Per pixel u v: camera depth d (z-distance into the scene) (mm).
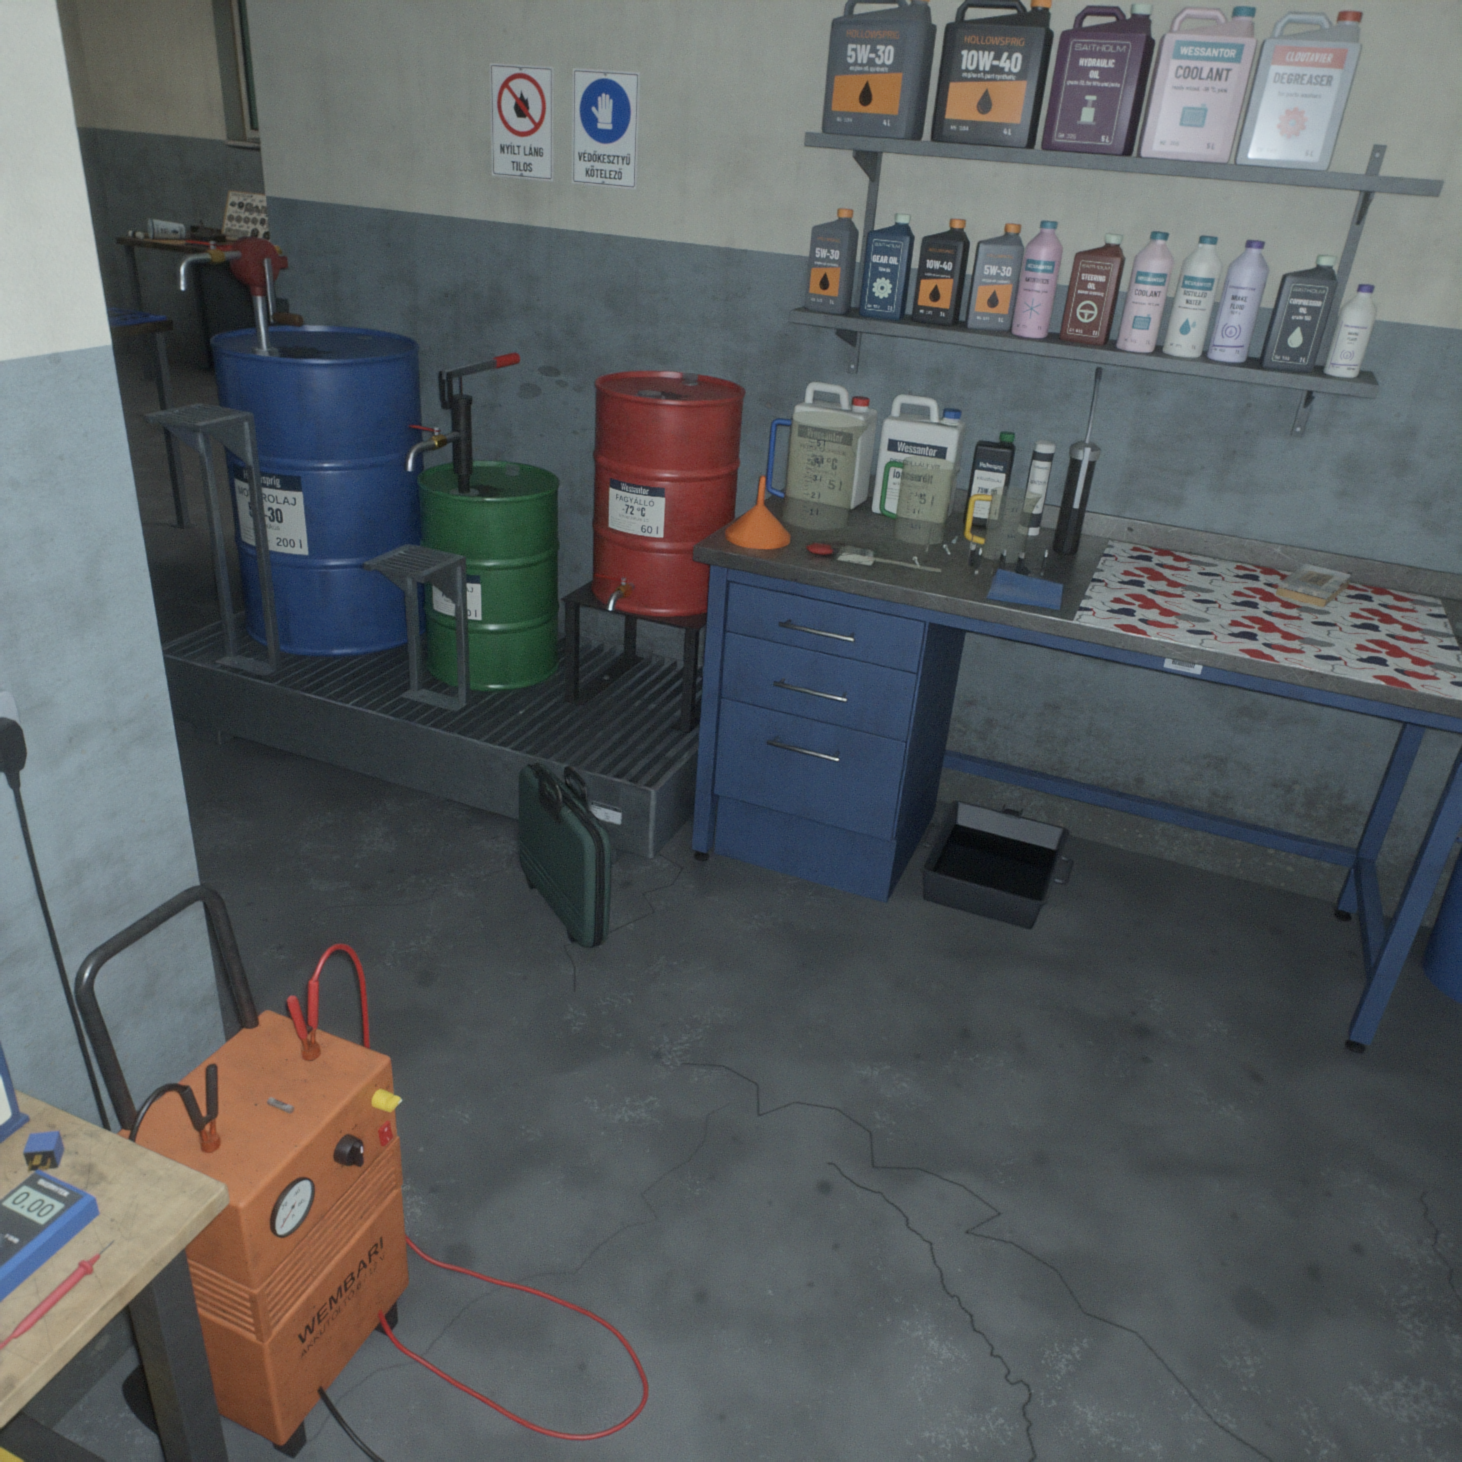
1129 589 2723
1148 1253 2163
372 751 3338
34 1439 1534
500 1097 2395
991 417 3091
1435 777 3021
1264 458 2879
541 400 3587
